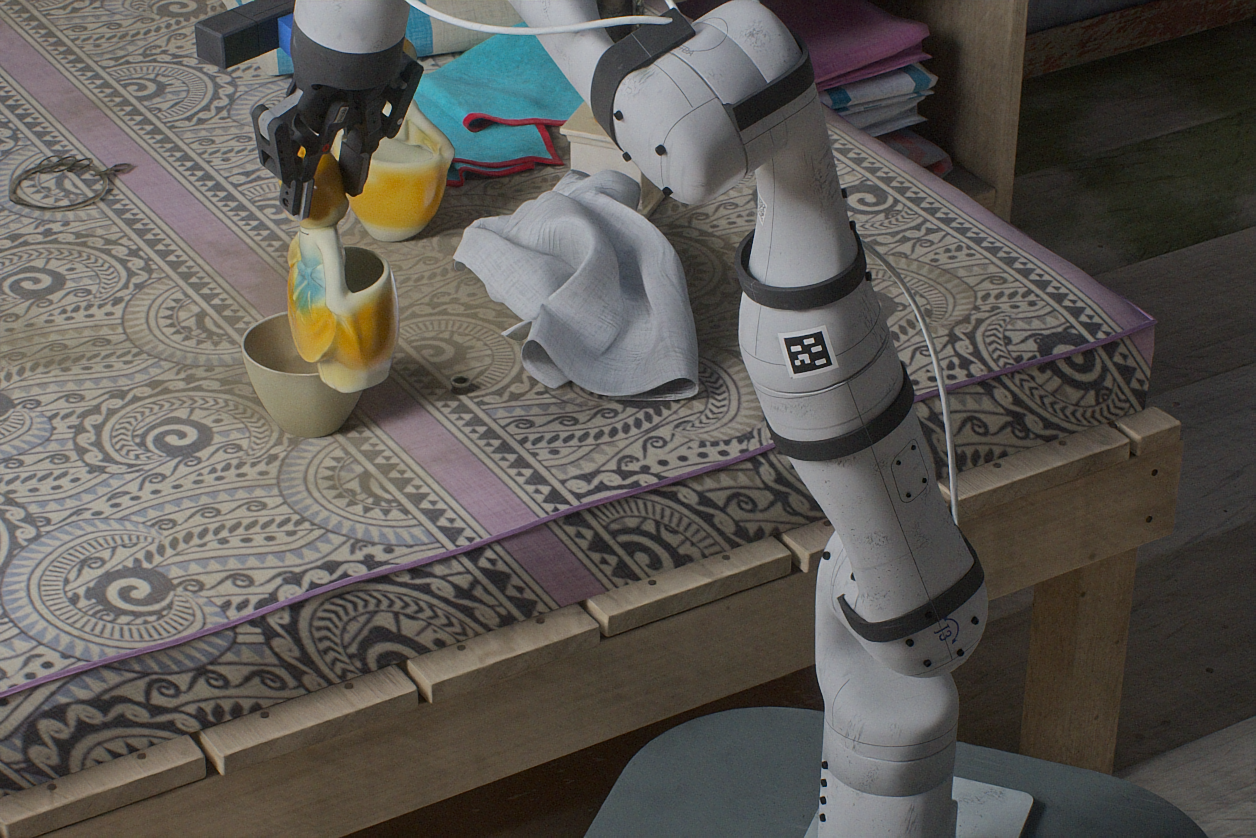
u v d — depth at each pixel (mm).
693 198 1818
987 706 2991
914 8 3744
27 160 2764
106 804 2198
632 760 2419
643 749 2431
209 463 2340
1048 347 2560
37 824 2173
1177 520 3275
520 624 2369
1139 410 2648
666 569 2430
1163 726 2967
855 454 1959
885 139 3640
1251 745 2944
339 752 2297
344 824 2332
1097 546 2657
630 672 2422
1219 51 4291
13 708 2147
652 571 2423
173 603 2210
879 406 1946
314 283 2197
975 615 2067
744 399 2442
